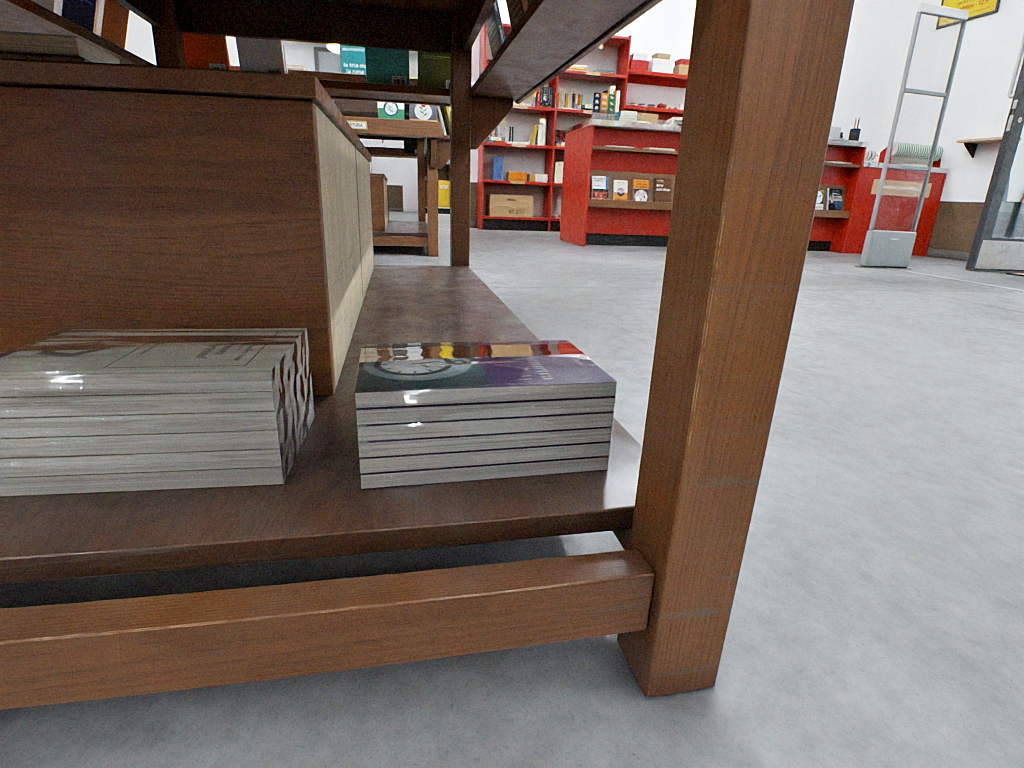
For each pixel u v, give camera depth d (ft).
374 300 3.662
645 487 1.224
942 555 1.829
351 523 1.196
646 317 5.476
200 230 1.671
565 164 14.652
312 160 1.673
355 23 4.821
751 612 1.545
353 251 2.954
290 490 1.317
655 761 1.117
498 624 1.130
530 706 1.233
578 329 4.854
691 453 1.047
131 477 1.267
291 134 1.637
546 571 1.170
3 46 1.942
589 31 3.050
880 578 1.705
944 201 15.123
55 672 0.958
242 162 1.635
